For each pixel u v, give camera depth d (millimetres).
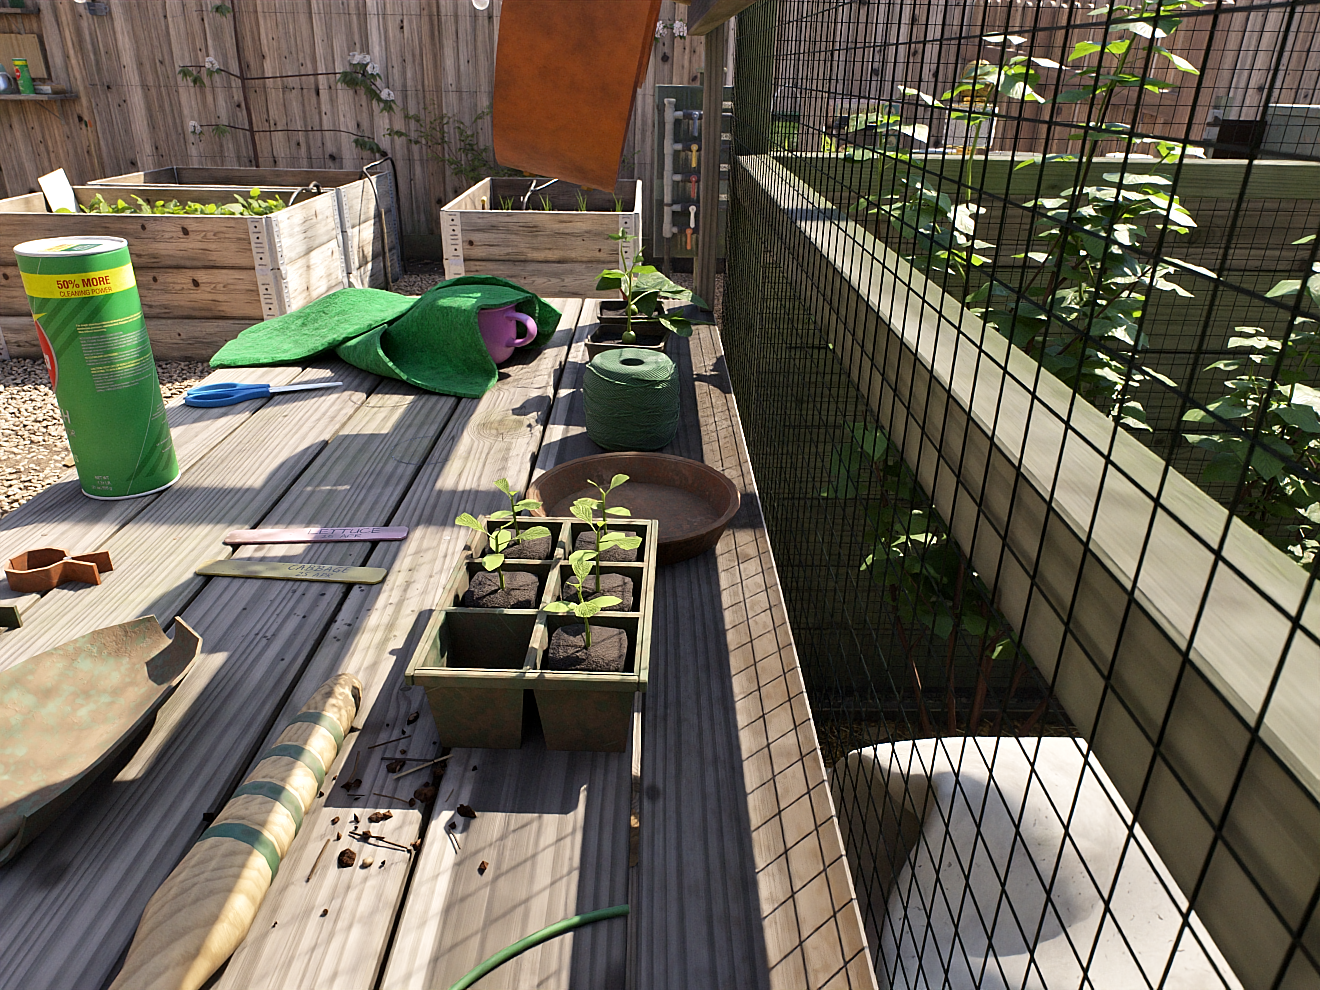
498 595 465
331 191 4086
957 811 661
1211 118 5041
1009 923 677
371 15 5004
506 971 325
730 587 569
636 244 3708
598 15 316
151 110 5198
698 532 582
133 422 651
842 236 600
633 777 1149
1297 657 172
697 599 555
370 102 5201
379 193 4716
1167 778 180
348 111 5216
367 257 4566
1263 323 1432
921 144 5326
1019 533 253
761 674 488
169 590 554
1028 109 4155
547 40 321
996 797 674
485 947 334
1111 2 202
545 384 924
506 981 322
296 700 461
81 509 651
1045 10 3984
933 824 660
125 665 460
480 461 742
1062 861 682
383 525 642
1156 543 213
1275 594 193
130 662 462
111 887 355
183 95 5165
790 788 411
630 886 996
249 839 340
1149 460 258
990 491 275
